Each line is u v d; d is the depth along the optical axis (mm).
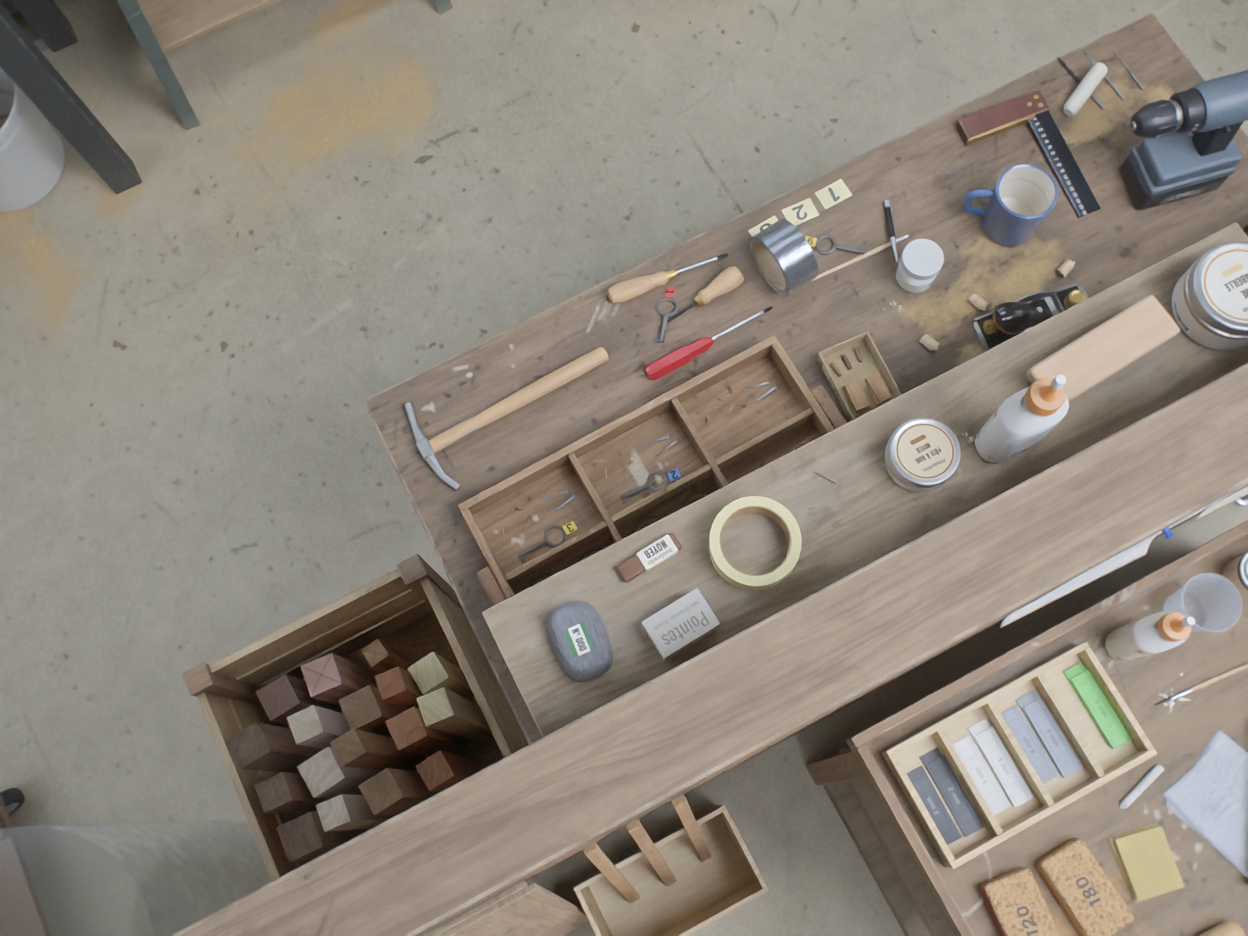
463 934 1788
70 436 2594
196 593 2488
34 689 2444
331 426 2579
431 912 1072
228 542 2516
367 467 2551
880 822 1888
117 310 2673
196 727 2411
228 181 2754
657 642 1239
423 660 1983
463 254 2682
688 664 1125
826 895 2282
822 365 1650
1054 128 1750
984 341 1665
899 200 1735
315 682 2029
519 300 2646
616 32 2829
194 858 2341
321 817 1755
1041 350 1347
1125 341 1298
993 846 1542
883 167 1751
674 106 2768
